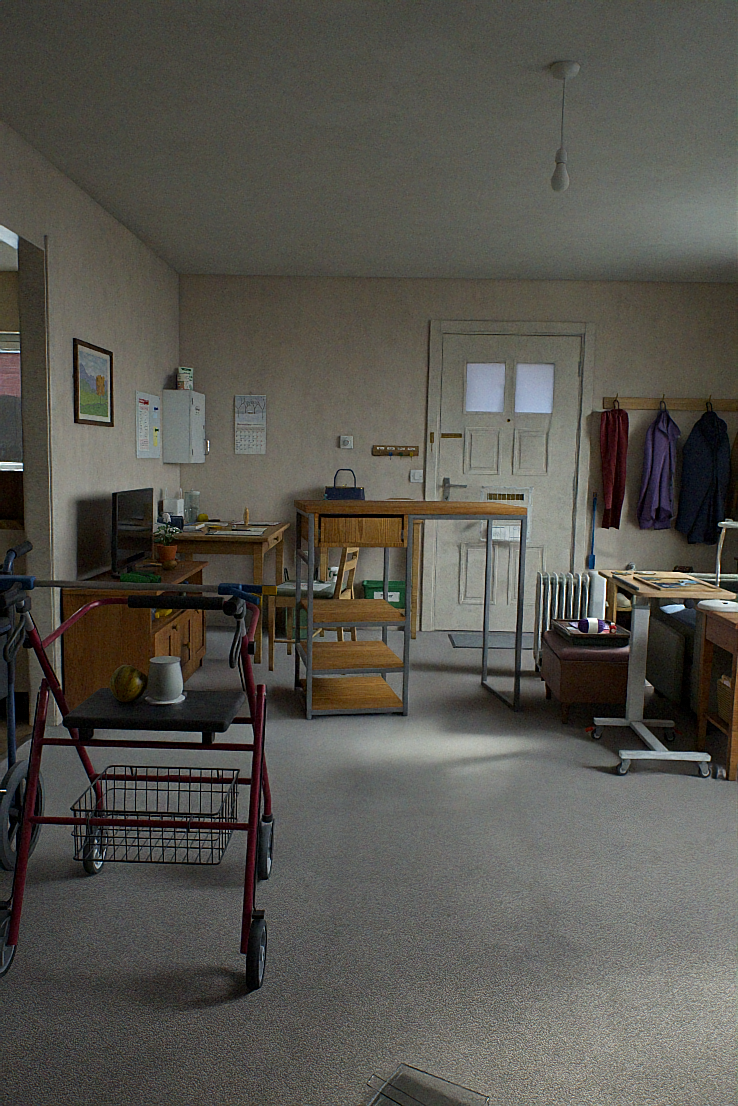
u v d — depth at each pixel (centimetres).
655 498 571.3
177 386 557.9
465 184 378.6
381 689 426.9
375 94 286.4
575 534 592.7
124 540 403.1
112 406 443.1
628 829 285.9
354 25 240.8
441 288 577.8
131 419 482.4
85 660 384.0
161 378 543.5
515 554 597.3
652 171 356.4
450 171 361.8
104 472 438.7
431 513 395.9
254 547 492.4
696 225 436.0
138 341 492.1
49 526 369.2
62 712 220.4
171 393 546.5
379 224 446.9
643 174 360.4
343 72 270.5
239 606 183.9
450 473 592.1
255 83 279.9
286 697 432.5
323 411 589.5
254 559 493.2
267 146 337.0
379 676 452.0
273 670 485.5
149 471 521.4
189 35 248.6
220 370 588.3
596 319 577.2
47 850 262.0
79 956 207.6
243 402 589.5
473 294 577.6
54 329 369.1
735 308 573.8
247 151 343.1
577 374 581.9
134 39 251.7
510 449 589.1
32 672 376.9
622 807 303.9
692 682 385.4
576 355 580.5
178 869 251.9
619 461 578.5
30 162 340.7
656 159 342.2
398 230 457.9
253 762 208.1
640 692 371.9
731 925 227.8
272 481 596.1
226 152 344.7
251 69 269.7
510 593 599.8
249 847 202.6
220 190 394.8
